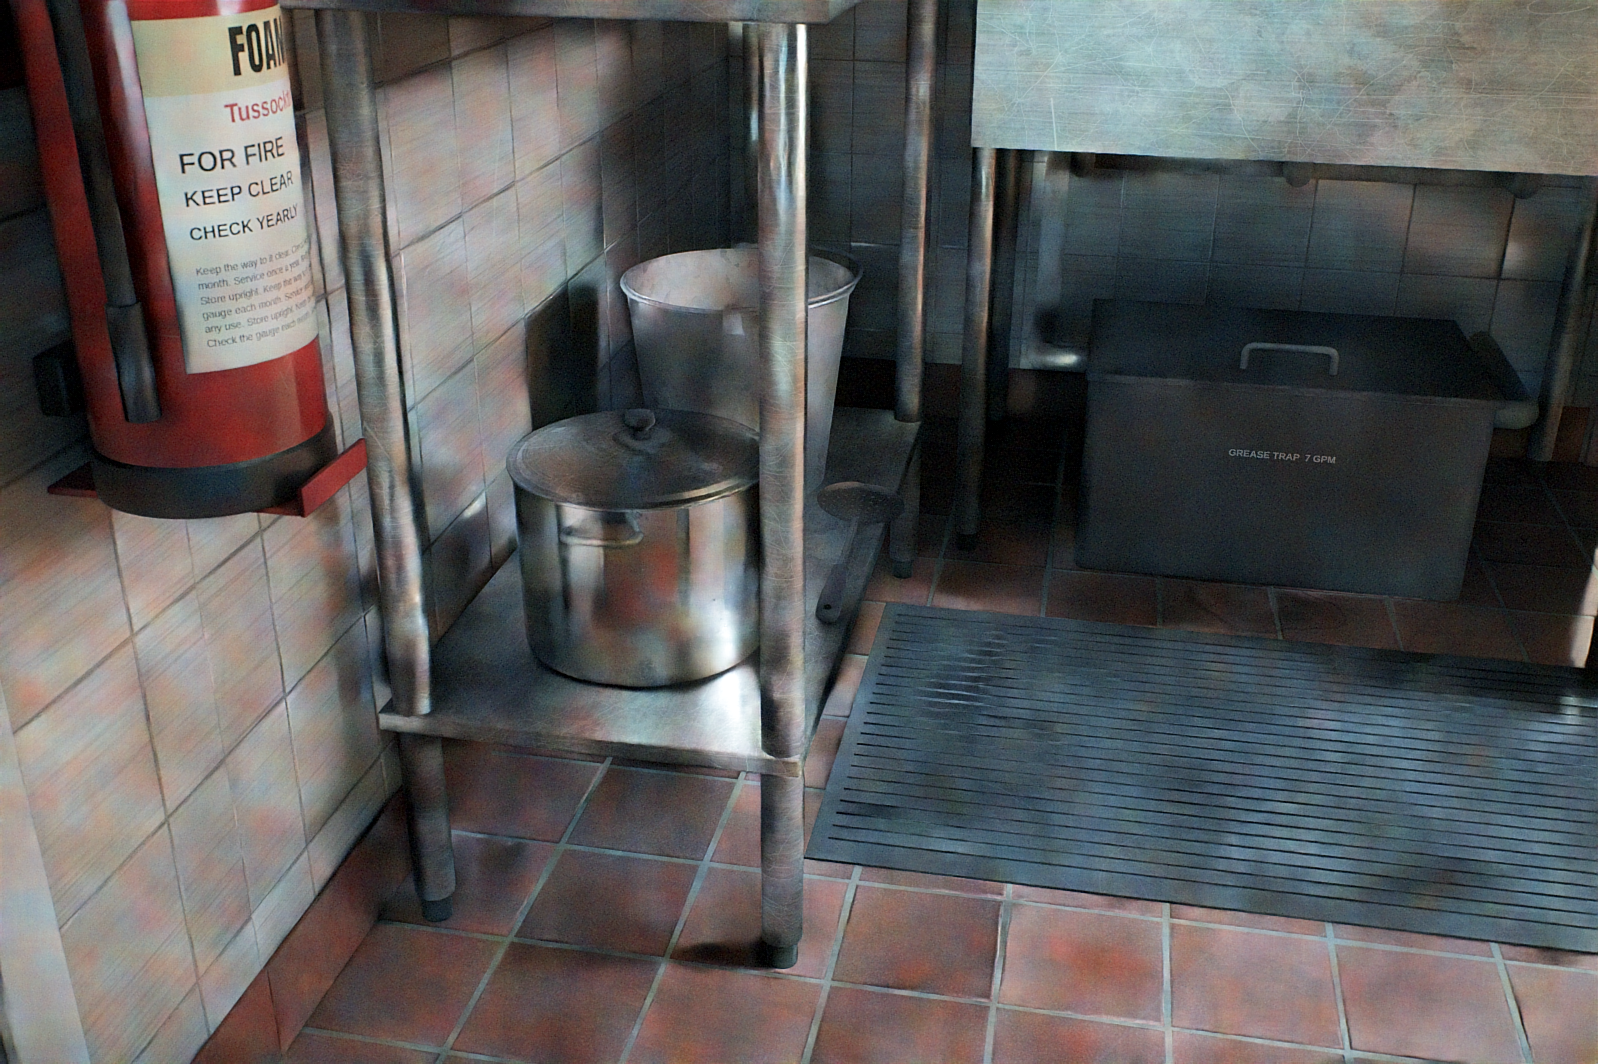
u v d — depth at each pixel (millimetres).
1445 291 2638
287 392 980
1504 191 2557
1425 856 1676
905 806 1750
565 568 1477
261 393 965
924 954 1533
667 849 1684
